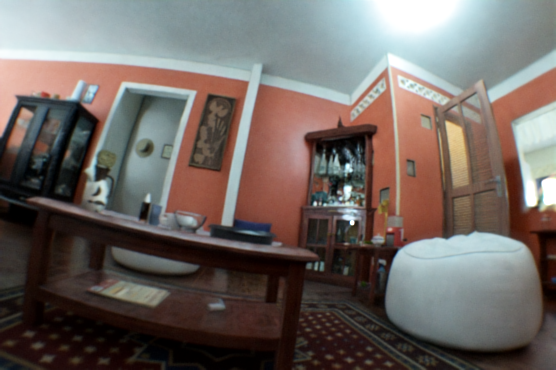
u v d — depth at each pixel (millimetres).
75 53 2636
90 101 2533
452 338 709
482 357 620
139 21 2237
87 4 1880
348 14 2010
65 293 521
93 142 2444
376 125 2516
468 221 1743
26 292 466
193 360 595
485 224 1538
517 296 624
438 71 2461
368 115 2742
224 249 623
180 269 1658
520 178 1947
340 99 3327
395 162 2063
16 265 790
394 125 2144
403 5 1748
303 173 2924
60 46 2504
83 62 2637
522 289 632
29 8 1749
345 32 2252
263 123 2975
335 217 2447
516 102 2036
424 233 1920
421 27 1929
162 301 745
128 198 3288
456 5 1556
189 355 619
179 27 2372
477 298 696
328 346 832
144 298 703
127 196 3291
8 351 314
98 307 527
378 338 913
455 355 664
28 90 2341
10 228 1378
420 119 2243
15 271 727
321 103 3236
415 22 1894
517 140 2050
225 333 596
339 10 1983
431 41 2060
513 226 1950
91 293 604
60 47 2525
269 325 722
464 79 2442
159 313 632
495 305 647
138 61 2823
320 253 2709
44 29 2127
